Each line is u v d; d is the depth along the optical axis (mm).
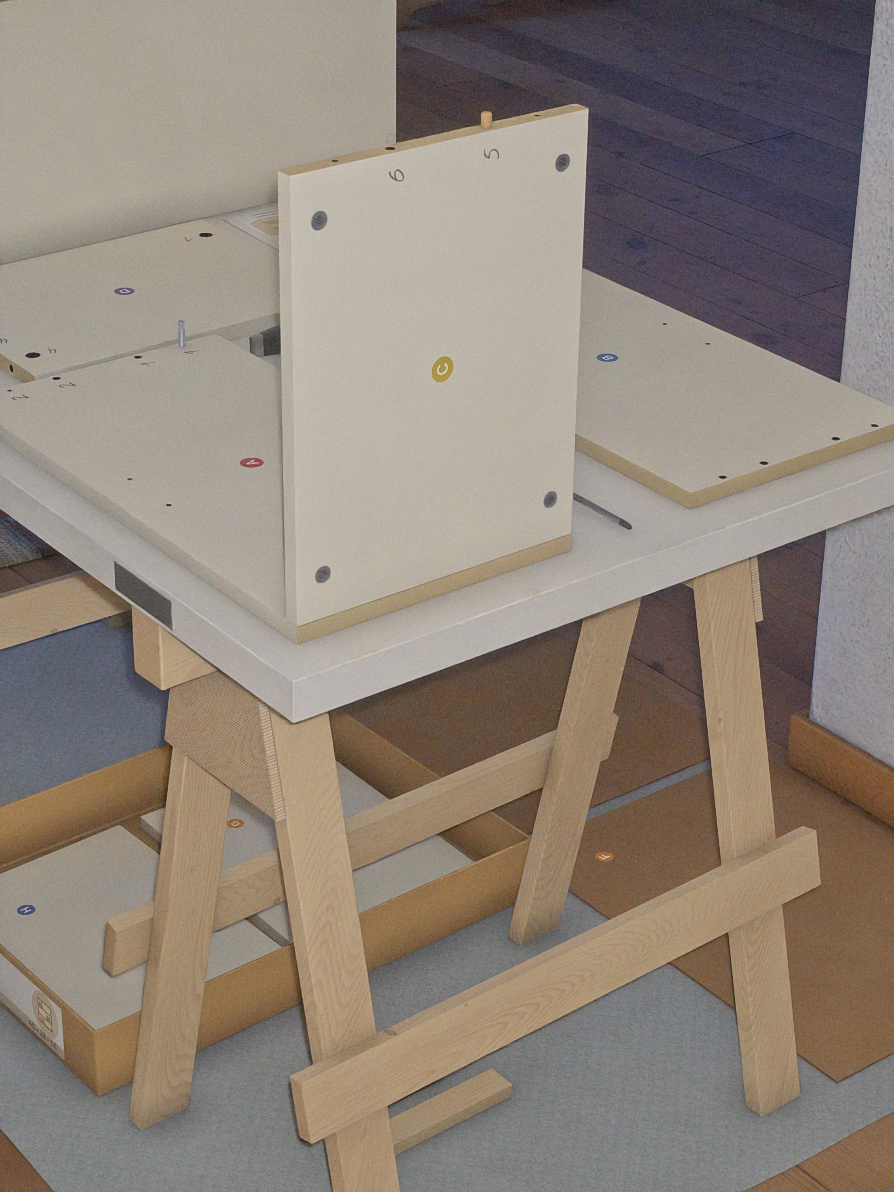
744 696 2566
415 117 5744
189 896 2472
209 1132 2655
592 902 3026
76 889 3006
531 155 1967
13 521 3898
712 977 2898
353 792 3202
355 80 2942
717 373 2467
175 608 2085
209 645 2055
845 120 5762
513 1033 2418
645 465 2279
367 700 3437
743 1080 2694
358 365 1941
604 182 5366
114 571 2156
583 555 2157
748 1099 2696
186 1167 2606
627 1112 2692
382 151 1884
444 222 1939
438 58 6159
